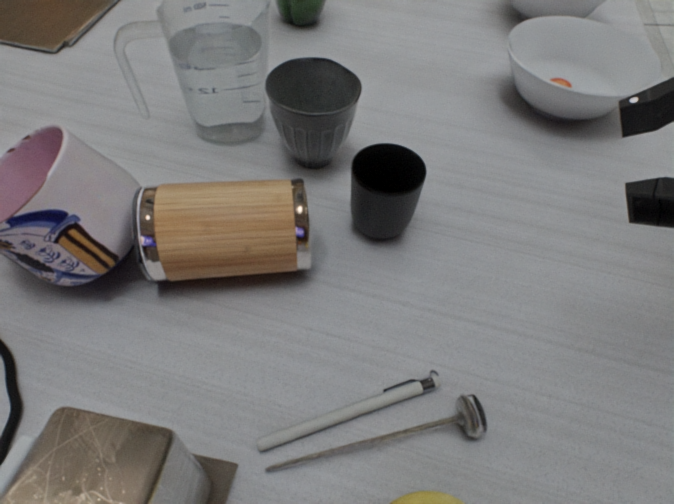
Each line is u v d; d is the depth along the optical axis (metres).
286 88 0.447
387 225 0.385
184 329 0.356
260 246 0.339
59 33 0.591
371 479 0.297
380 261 0.402
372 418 0.320
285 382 0.333
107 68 0.561
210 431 0.311
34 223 0.299
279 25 0.639
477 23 0.665
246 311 0.367
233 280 0.384
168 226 0.328
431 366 0.345
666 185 0.260
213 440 0.308
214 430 0.312
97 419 0.210
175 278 0.354
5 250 0.313
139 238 0.327
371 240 0.417
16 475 0.196
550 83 0.467
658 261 0.415
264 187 0.347
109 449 0.202
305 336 0.356
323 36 0.626
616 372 0.348
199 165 0.466
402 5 0.689
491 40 0.638
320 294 0.379
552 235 0.428
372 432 0.315
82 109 0.512
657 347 0.362
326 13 0.665
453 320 0.370
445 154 0.491
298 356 0.346
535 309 0.379
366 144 0.497
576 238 0.427
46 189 0.295
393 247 0.413
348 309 0.372
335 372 0.339
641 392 0.340
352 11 0.672
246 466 0.299
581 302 0.385
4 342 0.344
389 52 0.609
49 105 0.514
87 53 0.579
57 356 0.339
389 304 0.376
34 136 0.349
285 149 0.486
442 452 0.309
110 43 0.595
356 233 0.421
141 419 0.314
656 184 0.264
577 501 0.294
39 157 0.362
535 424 0.323
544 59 0.569
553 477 0.302
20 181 0.364
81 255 0.324
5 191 0.357
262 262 0.348
